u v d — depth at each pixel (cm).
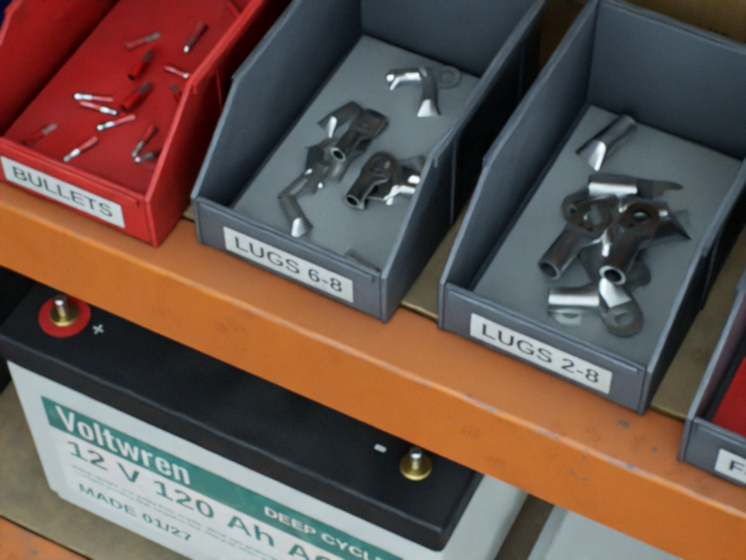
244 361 86.7
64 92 88.4
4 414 136.1
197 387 111.6
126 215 83.6
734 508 75.9
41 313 115.2
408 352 81.0
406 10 89.9
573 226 82.0
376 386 82.3
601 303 80.5
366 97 89.4
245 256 83.4
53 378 115.0
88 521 130.3
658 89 86.4
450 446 83.2
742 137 85.9
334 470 107.8
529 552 128.2
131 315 88.9
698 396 74.0
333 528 111.9
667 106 86.9
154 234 83.7
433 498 106.5
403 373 80.4
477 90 80.6
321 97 89.5
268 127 86.5
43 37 87.6
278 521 115.1
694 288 77.3
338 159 85.8
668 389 79.5
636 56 85.4
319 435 109.3
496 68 81.5
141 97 87.2
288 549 117.7
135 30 91.0
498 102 84.3
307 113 88.8
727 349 75.7
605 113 88.5
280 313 82.5
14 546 129.2
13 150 83.8
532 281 82.2
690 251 83.1
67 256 87.4
